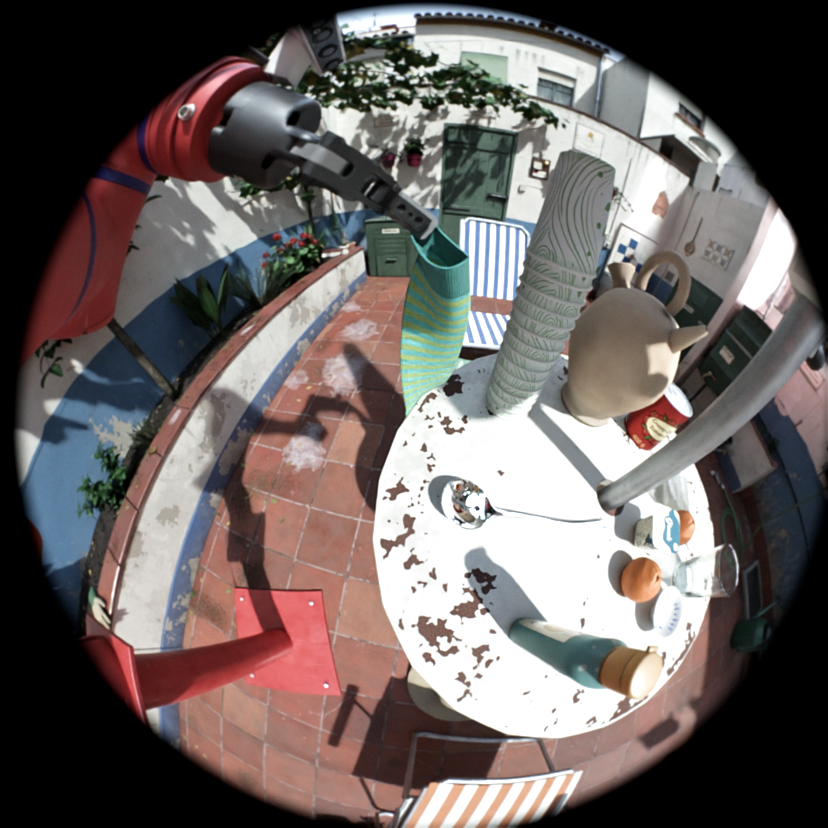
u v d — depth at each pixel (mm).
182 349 880
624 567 194
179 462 622
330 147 55
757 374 53
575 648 82
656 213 1315
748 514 637
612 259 2112
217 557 696
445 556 222
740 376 72
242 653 310
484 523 238
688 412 223
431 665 149
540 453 301
